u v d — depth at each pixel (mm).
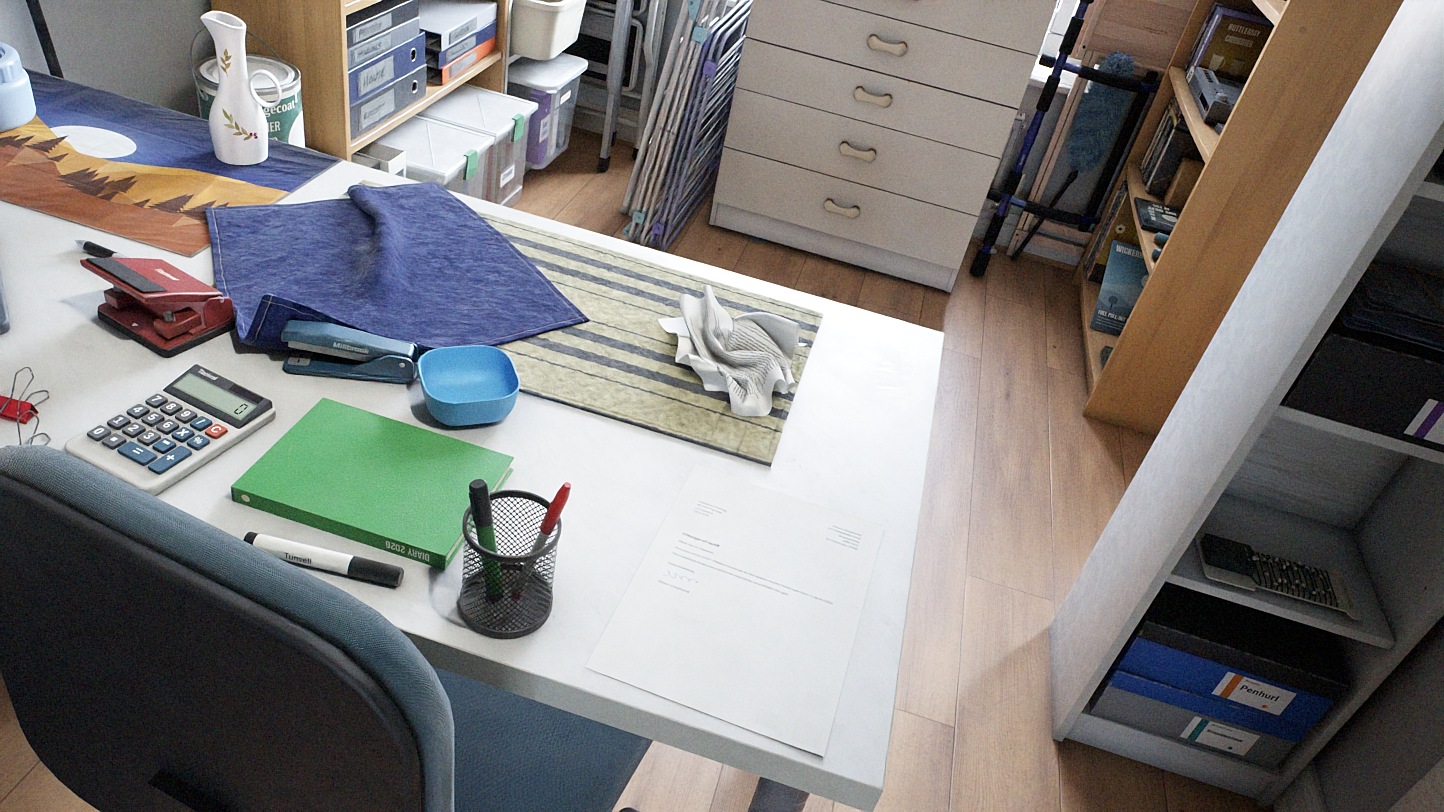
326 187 1416
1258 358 1418
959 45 2661
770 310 1360
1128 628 1625
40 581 679
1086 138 3036
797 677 879
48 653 734
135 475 909
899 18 2660
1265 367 1386
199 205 1315
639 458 1074
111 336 1076
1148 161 2950
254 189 1373
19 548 666
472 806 1029
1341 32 2053
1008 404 2657
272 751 669
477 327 1198
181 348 1071
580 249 1398
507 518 968
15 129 1386
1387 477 1667
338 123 2061
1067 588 2131
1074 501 2375
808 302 1403
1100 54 2978
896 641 933
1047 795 1710
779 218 3060
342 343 1067
